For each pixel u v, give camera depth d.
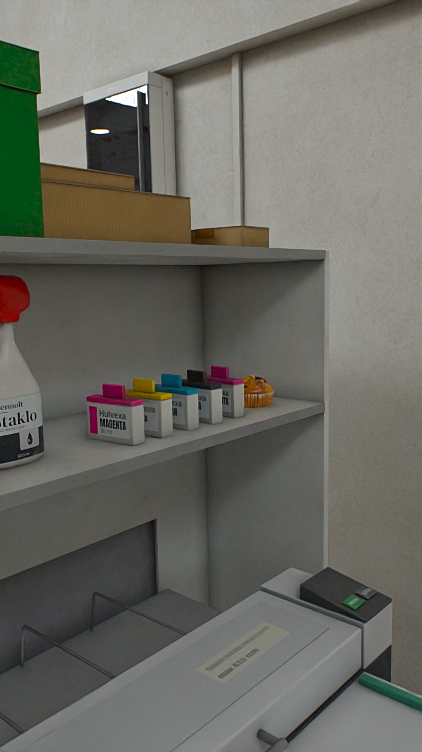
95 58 1.904
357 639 0.964
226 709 0.794
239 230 1.270
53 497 1.234
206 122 1.729
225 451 1.513
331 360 1.557
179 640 0.950
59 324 1.214
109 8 1.840
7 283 0.875
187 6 1.648
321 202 1.524
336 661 0.920
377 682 0.934
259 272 1.384
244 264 1.409
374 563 1.544
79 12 1.928
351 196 1.470
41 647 1.265
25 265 1.150
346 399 1.542
